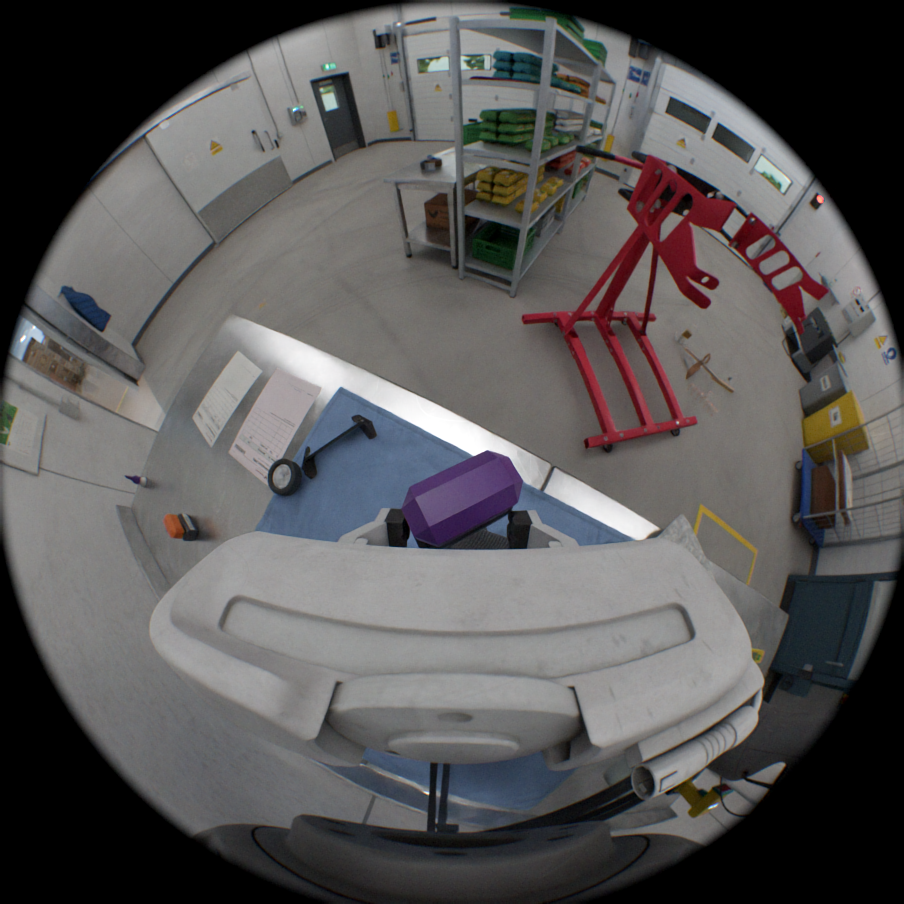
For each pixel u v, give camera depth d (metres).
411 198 2.066
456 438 0.431
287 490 0.375
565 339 1.406
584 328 1.529
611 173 2.340
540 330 1.526
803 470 1.053
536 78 0.356
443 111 2.164
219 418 0.464
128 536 0.346
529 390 1.427
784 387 1.414
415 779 0.277
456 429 0.434
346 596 0.071
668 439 1.333
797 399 1.378
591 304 1.584
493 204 1.144
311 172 2.746
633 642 0.053
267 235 2.129
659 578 0.071
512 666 0.053
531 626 0.062
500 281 1.643
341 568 0.082
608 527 0.387
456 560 0.089
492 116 0.591
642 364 1.459
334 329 1.593
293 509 0.411
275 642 0.052
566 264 1.697
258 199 2.325
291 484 0.376
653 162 0.297
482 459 0.127
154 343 1.864
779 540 1.090
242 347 0.511
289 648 0.052
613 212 2.008
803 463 1.066
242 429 0.454
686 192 0.257
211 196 1.596
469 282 1.647
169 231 1.440
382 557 0.089
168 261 1.752
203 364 0.512
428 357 1.498
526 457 0.420
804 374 1.432
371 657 0.054
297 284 1.762
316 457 0.432
